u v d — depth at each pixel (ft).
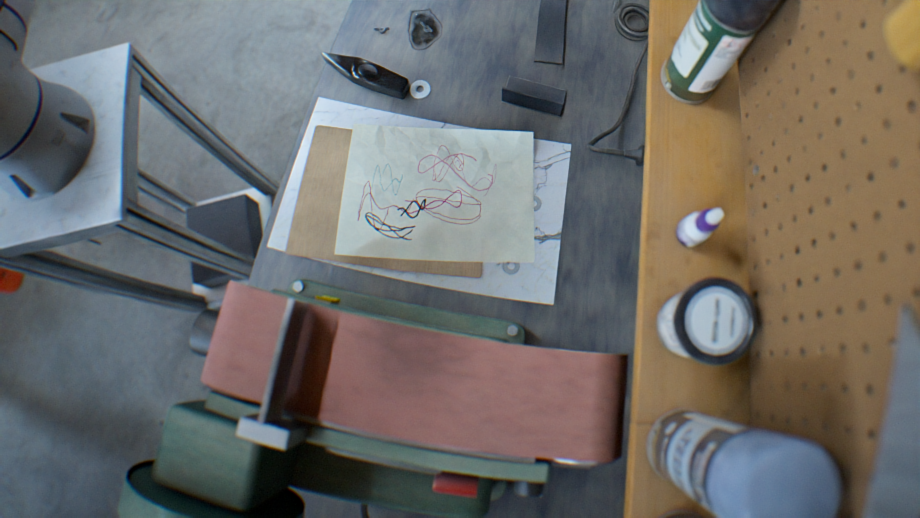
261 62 5.575
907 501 0.492
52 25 5.082
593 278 2.312
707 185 1.693
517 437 1.191
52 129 1.754
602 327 2.175
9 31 1.585
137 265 3.887
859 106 1.070
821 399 0.890
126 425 2.991
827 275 1.013
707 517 1.056
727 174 1.730
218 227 3.724
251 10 5.954
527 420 1.226
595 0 3.337
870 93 1.020
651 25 2.076
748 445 0.779
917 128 0.849
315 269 2.069
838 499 0.663
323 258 2.092
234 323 1.200
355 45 2.819
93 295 3.563
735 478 0.714
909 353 0.606
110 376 3.193
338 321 1.285
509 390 1.270
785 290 1.168
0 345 2.926
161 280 3.885
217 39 5.607
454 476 1.159
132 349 3.412
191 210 3.737
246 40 5.695
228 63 5.462
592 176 2.633
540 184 2.549
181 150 4.715
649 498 1.077
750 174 1.545
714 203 1.657
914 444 0.528
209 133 3.203
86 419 2.883
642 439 1.178
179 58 5.333
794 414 0.961
